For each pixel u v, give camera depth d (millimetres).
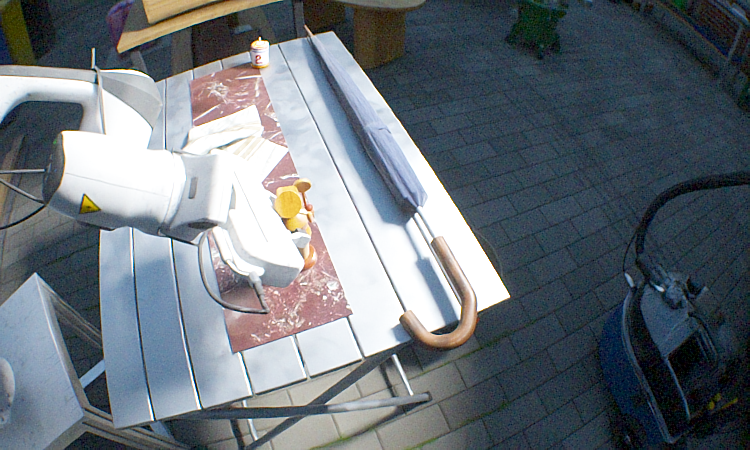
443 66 2091
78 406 551
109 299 554
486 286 570
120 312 542
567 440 1037
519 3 2043
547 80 2065
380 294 565
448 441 1067
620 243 1442
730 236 1456
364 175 687
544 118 1861
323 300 557
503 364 1196
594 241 1449
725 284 1304
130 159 327
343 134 745
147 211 349
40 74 288
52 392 558
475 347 1232
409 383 1173
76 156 286
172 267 589
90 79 340
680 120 1971
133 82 372
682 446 870
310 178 684
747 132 2029
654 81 2214
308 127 758
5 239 1471
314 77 854
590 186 1611
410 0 1696
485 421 1096
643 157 1738
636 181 1639
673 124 1935
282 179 680
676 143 1830
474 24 2424
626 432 949
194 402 473
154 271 584
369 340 528
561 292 1330
